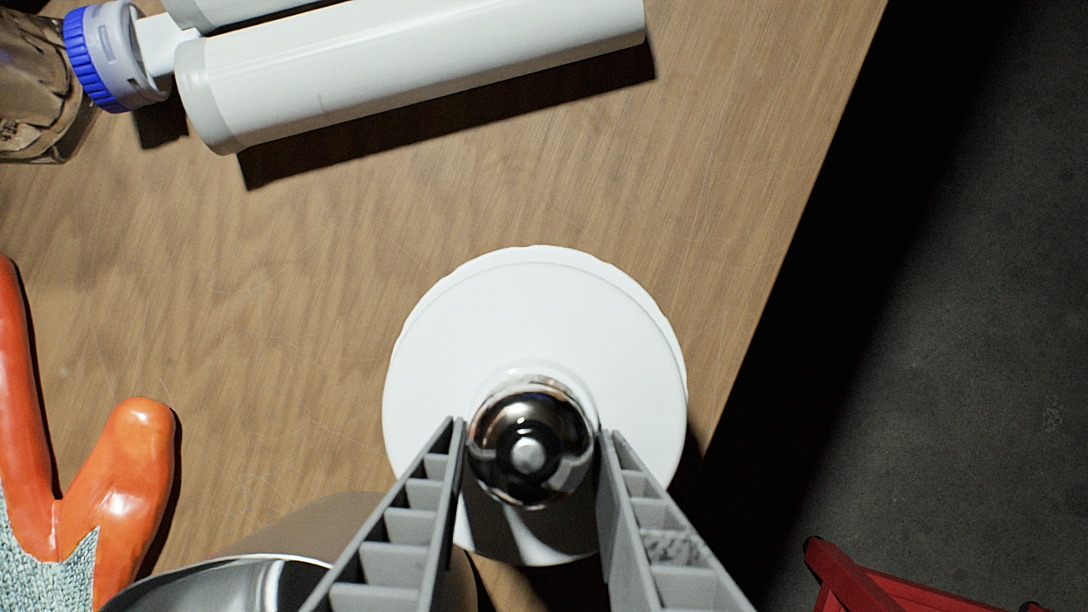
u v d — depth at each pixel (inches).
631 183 13.95
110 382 14.13
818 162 13.91
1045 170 48.94
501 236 14.00
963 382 49.29
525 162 13.96
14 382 13.59
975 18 48.77
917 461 49.44
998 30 48.77
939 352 49.27
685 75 13.90
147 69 12.91
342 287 14.05
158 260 14.07
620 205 13.96
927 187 49.04
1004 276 49.11
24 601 13.43
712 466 49.59
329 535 10.27
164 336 14.10
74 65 12.33
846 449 49.47
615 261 13.99
